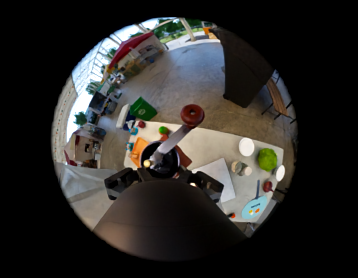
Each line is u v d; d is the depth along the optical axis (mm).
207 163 452
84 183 727
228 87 805
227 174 369
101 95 3696
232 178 359
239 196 300
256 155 311
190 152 517
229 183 349
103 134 3447
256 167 295
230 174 371
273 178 192
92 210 390
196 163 483
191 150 517
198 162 479
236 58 311
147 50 3234
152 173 181
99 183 1087
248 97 664
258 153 306
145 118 1691
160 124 686
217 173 398
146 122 782
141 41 2366
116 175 74
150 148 189
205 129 504
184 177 88
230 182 348
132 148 774
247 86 532
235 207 284
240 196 296
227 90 877
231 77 605
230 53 300
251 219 167
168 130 601
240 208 262
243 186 308
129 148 765
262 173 259
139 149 738
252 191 263
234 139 404
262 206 164
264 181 233
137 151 746
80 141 3430
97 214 395
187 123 92
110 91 3144
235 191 325
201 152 485
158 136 666
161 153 121
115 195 53
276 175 155
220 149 435
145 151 179
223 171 385
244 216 215
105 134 3549
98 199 682
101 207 582
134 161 728
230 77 616
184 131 123
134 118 2083
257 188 247
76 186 483
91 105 4038
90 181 922
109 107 3286
